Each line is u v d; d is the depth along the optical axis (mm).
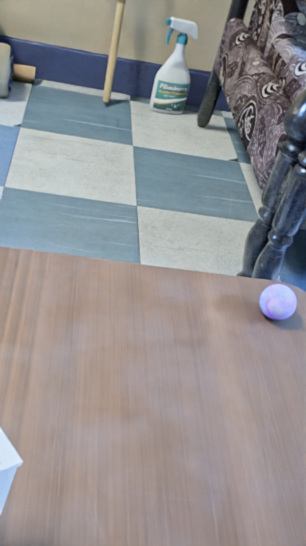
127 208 1323
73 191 1335
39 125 1559
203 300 596
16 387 466
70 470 419
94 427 451
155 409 476
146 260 1184
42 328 522
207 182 1492
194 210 1372
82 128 1595
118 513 401
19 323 521
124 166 1474
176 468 437
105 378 491
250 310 599
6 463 248
